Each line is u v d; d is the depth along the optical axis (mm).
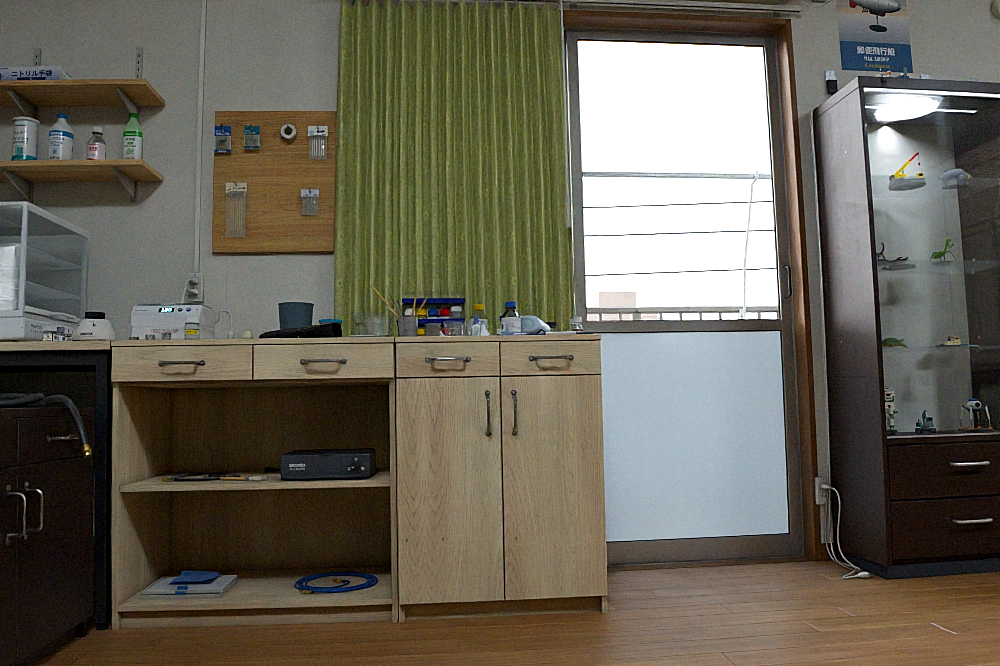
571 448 2103
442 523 2055
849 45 2845
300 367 2056
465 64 2650
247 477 2120
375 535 2458
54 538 1744
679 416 2766
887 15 2871
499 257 2591
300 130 2612
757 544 2743
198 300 2531
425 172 2634
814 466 2687
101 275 2531
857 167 2482
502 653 1773
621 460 2734
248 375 2042
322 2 2677
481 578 2052
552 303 2636
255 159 2590
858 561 2519
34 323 2088
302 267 2594
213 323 2292
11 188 2527
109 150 2568
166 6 2626
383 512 2467
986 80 2889
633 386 2760
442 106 2652
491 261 2626
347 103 2624
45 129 2554
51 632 1711
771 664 1644
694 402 2775
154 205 2566
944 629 1829
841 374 2608
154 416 2288
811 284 2751
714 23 2814
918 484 2364
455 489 2066
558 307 2593
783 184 2865
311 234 2586
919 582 2299
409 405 2073
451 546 2052
